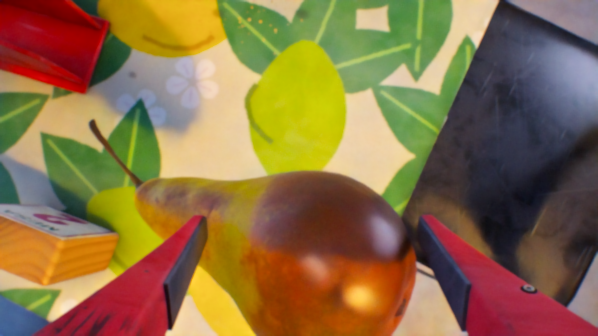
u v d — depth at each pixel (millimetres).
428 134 362
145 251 364
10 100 382
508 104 652
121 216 368
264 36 376
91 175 372
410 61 368
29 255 282
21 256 282
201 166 368
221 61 376
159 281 114
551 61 656
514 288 109
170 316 117
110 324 95
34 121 379
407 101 365
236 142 369
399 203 358
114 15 385
